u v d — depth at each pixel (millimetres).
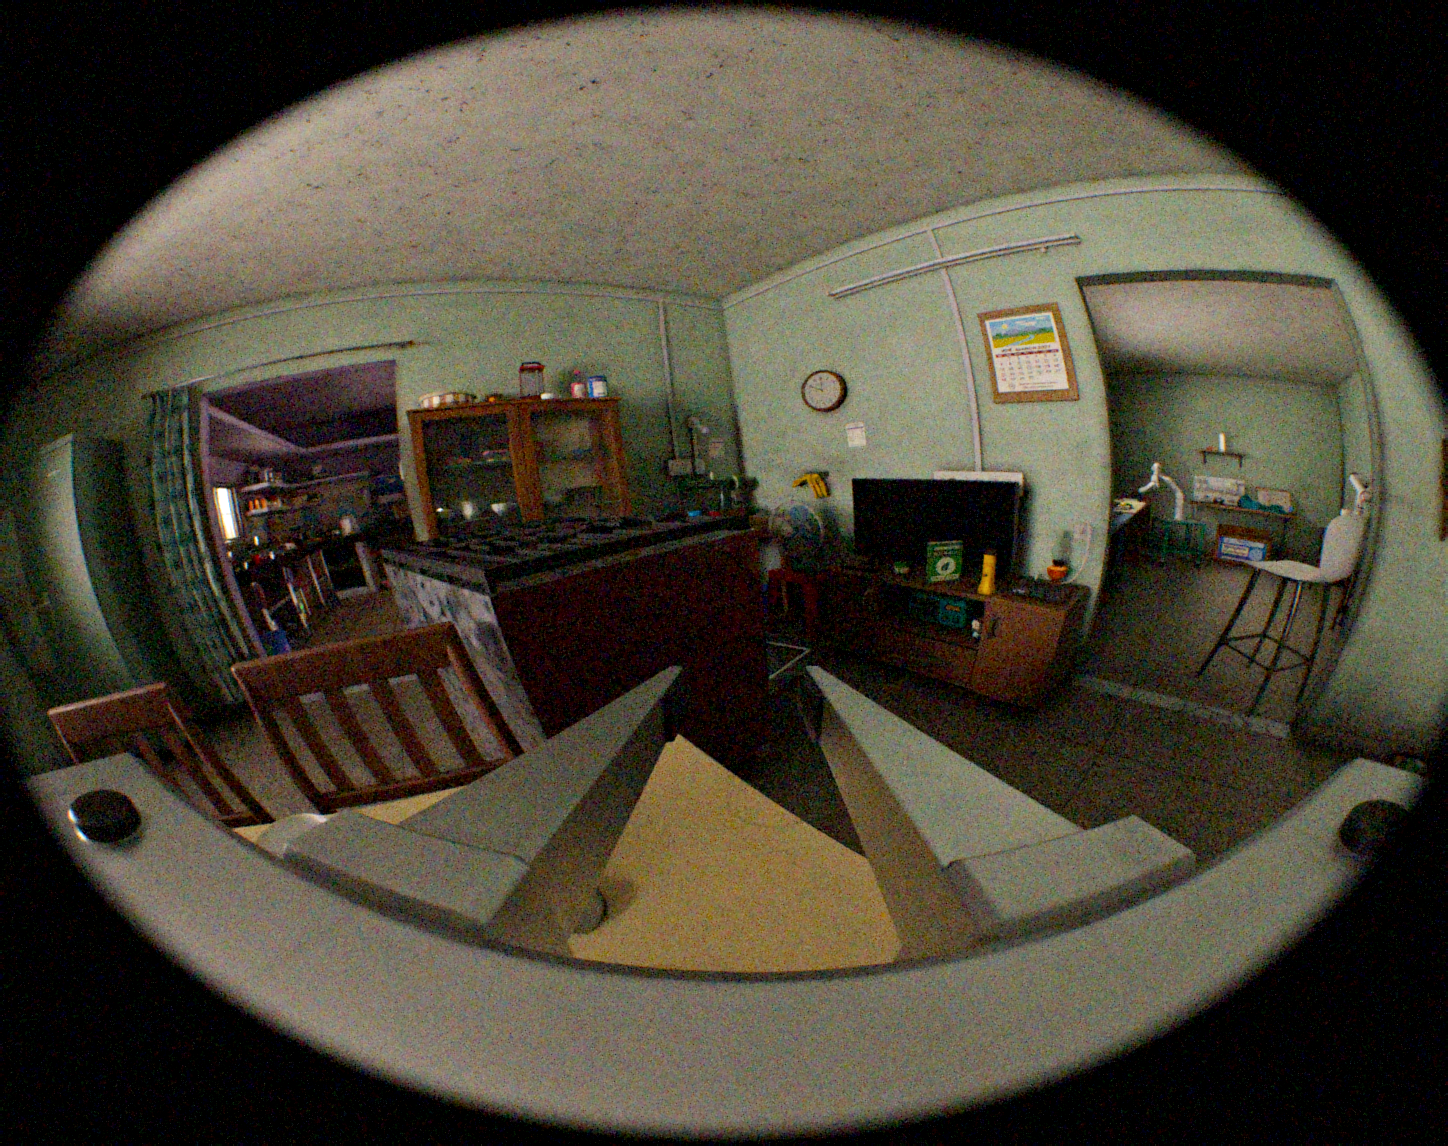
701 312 2323
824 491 2259
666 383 2340
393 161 410
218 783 788
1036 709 1333
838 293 1691
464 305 1583
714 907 212
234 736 1136
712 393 2532
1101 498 1217
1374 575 365
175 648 1085
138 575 894
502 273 1557
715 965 154
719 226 1355
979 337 1329
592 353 2056
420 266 1241
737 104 439
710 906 213
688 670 124
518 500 1738
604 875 245
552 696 670
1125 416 3543
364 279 1172
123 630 716
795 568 2215
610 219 1201
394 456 4301
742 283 2096
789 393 2250
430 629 542
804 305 1909
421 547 949
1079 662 1453
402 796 506
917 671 1678
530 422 1669
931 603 1646
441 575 748
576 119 451
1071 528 1347
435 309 1509
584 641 712
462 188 720
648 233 1379
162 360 692
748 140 661
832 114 471
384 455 4224
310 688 449
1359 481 962
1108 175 417
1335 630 1042
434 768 543
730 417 2648
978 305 1253
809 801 1054
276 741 401
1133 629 1836
